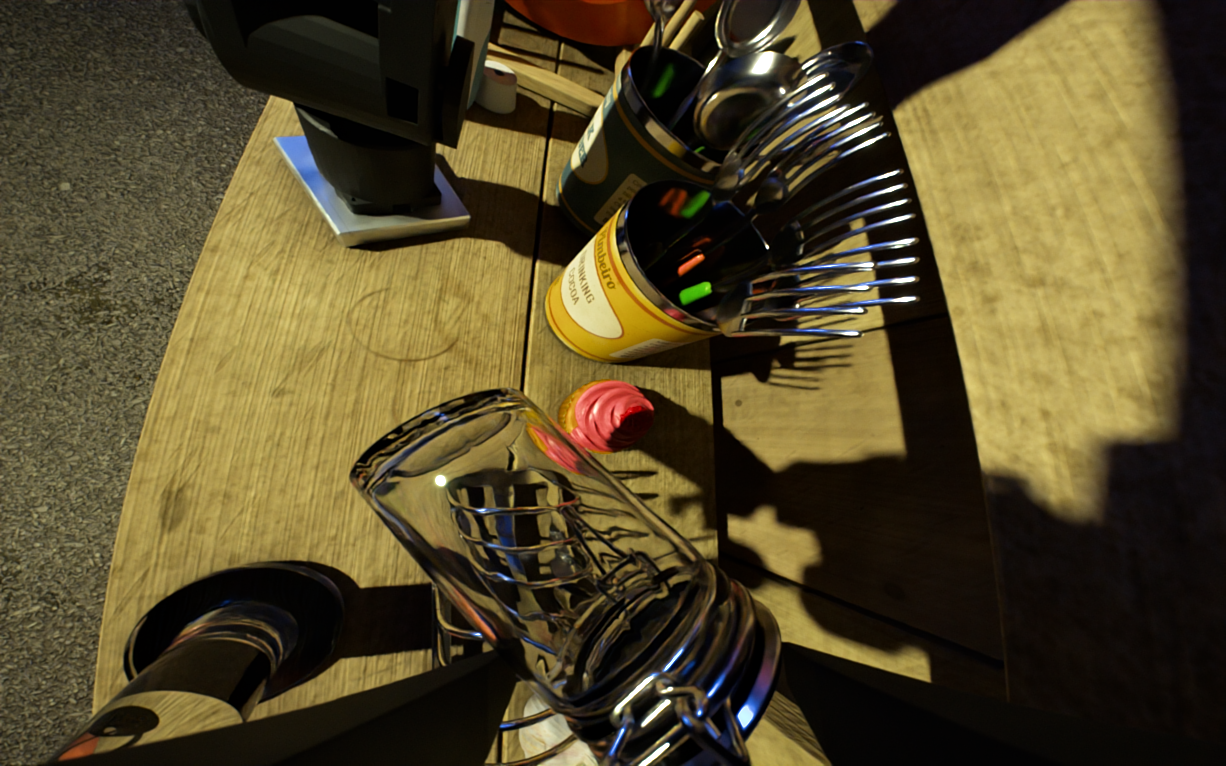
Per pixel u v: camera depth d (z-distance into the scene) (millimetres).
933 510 216
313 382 182
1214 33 85
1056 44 117
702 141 166
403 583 183
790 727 195
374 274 206
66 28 667
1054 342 114
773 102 131
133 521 138
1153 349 95
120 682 123
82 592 563
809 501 289
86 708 524
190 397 156
